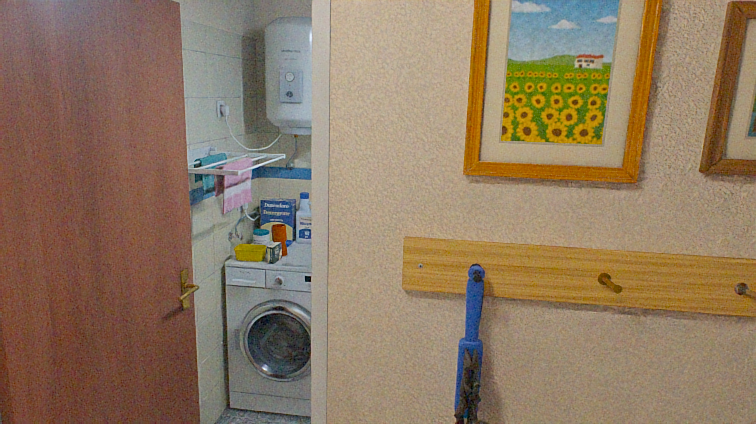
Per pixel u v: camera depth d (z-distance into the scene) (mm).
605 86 796
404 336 941
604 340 890
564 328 896
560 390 920
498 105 825
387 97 857
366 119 870
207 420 2738
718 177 811
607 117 806
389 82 852
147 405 1784
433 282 893
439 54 832
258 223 3301
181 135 1861
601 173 819
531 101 817
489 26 801
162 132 1753
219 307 2802
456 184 871
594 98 802
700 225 829
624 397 906
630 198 836
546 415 933
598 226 852
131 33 1570
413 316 930
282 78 2688
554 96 810
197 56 2405
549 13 785
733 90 765
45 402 1357
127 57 1561
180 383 1974
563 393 920
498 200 866
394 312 934
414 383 957
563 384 917
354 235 915
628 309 873
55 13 1298
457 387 906
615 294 853
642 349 884
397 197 890
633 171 811
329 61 859
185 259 1944
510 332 911
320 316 956
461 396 857
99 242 1505
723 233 827
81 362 1471
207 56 2501
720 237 828
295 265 2735
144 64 1638
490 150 842
